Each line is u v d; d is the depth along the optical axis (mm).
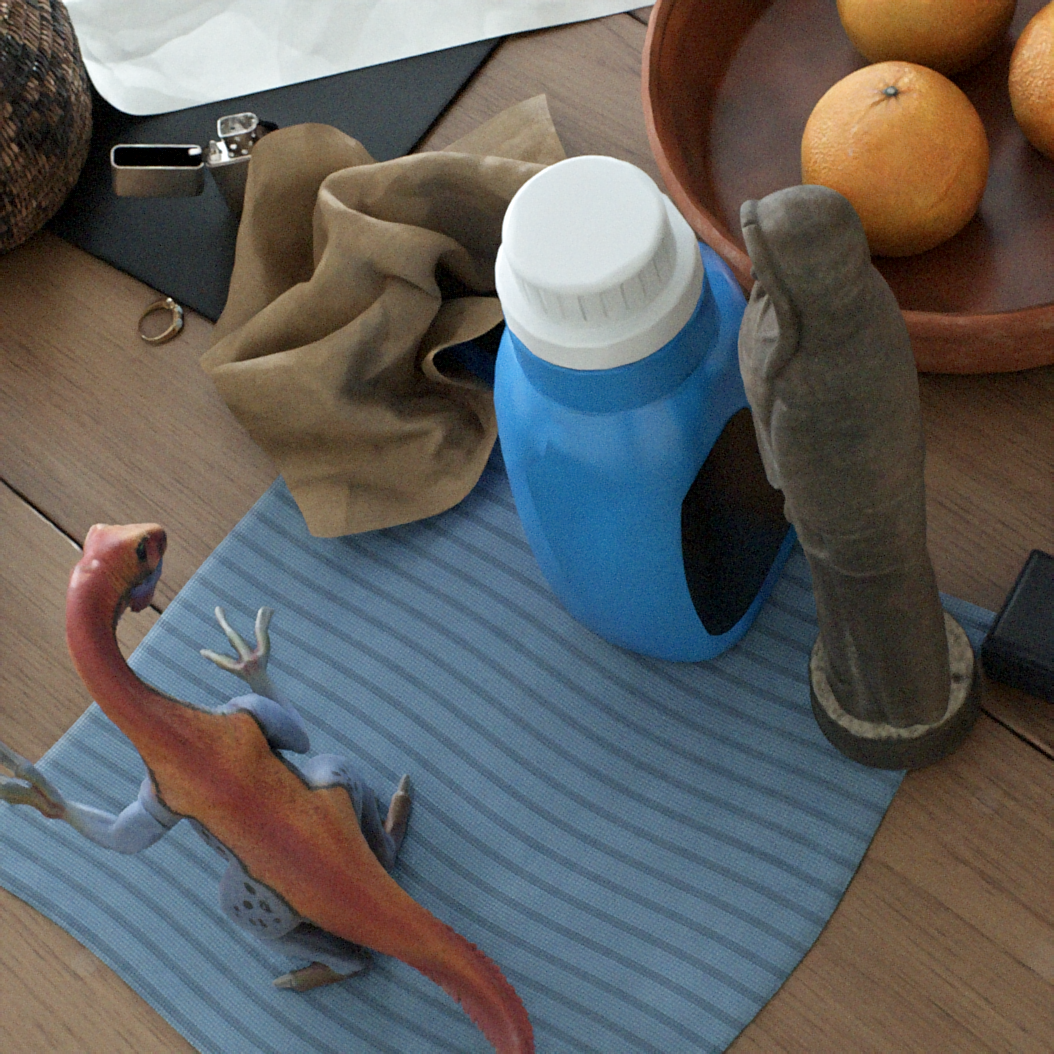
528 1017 936
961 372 1013
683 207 1015
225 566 1054
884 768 950
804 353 739
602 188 816
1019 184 1052
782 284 711
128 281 1135
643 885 950
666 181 1023
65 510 1084
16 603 1067
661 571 902
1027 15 1092
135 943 982
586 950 943
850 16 1055
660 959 935
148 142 1165
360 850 895
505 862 966
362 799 932
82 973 982
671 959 935
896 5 1035
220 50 1182
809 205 700
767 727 970
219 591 1049
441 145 1135
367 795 935
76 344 1125
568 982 939
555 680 998
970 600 978
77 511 1083
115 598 839
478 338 1082
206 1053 955
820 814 949
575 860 961
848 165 999
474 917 958
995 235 1043
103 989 977
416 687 1009
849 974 919
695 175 1063
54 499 1088
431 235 1029
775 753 964
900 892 929
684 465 861
